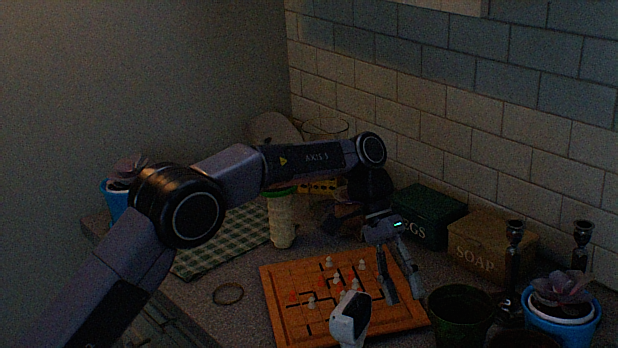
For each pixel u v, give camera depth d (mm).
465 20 1302
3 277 1465
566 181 1236
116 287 669
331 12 1603
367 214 902
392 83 1515
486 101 1322
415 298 878
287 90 1834
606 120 1140
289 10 1731
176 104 1613
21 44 1350
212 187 708
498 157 1341
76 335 655
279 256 1351
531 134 1263
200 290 1247
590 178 1197
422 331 1130
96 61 1455
